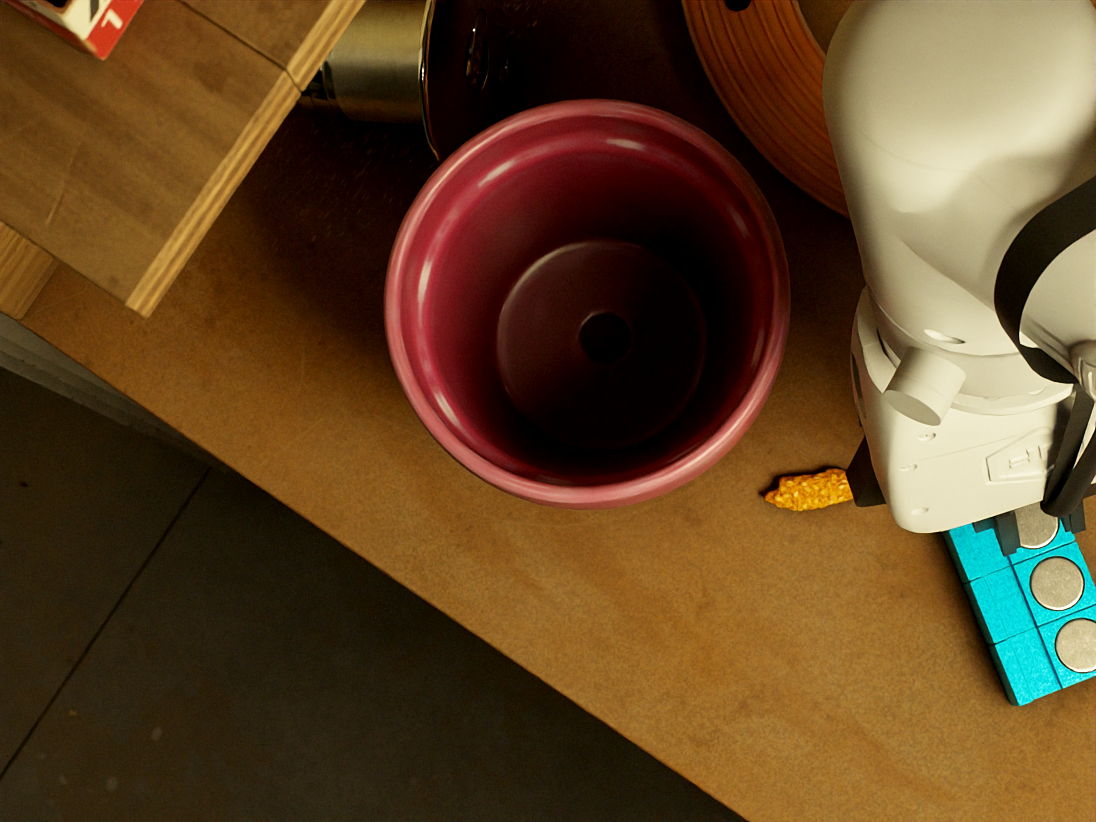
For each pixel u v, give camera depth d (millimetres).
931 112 620
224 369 992
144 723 1862
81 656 1874
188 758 1856
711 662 966
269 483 986
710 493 974
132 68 511
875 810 956
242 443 988
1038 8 625
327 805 1846
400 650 1856
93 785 1859
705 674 966
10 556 1883
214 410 990
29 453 1891
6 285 960
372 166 998
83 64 512
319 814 1845
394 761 1846
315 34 512
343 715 1853
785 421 976
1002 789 954
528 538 977
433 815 1840
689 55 995
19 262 958
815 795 958
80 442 1889
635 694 967
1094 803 951
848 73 632
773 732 962
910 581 965
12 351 1165
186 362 993
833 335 978
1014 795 953
